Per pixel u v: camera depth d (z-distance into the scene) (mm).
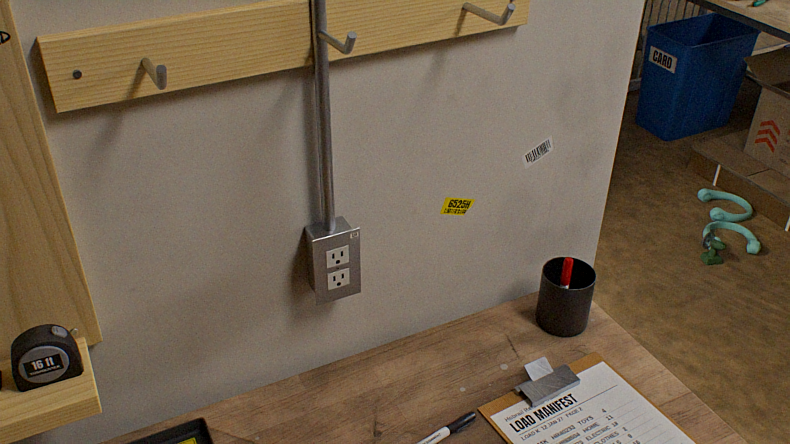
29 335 865
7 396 876
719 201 3277
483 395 1123
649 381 1145
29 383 876
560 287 1172
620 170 3493
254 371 1146
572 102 1158
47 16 768
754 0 3028
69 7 773
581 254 1359
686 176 3448
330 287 1063
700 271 2879
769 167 3270
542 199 1239
